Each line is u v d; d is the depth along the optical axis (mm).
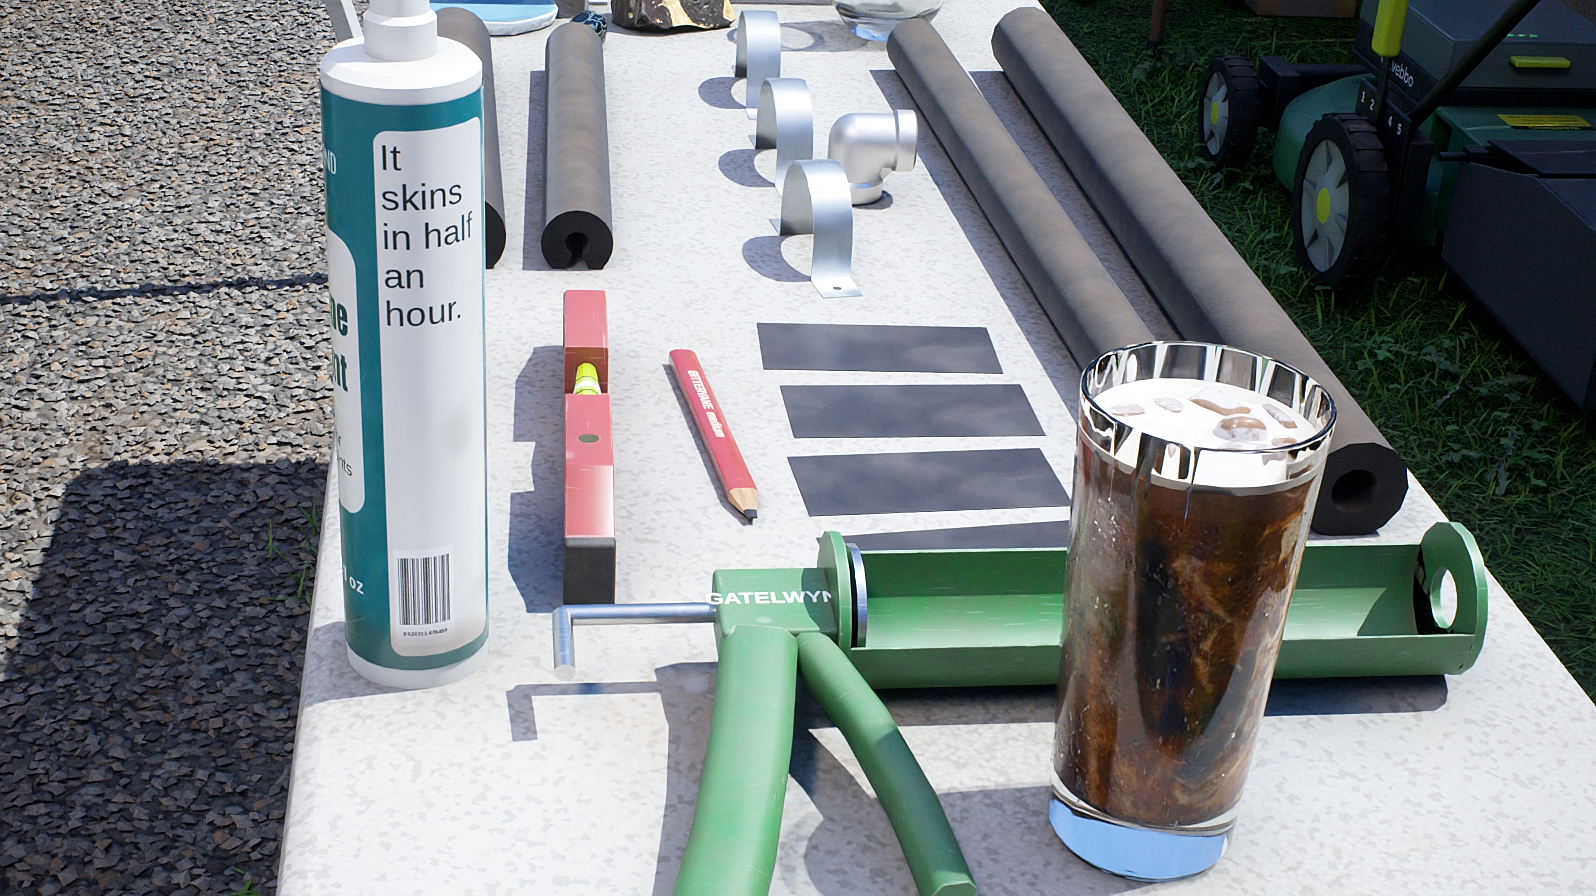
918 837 657
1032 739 743
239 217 3061
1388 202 2875
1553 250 2648
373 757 712
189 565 2243
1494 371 2846
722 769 670
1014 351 1022
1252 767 735
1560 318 2633
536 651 773
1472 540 769
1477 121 2992
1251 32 4169
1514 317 2751
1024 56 1324
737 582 749
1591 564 2403
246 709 2018
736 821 652
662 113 1293
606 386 910
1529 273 2710
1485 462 2608
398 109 652
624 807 696
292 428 2522
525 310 1032
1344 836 704
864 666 736
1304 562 803
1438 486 2526
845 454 919
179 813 1881
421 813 688
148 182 3175
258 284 2868
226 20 3876
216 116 3432
